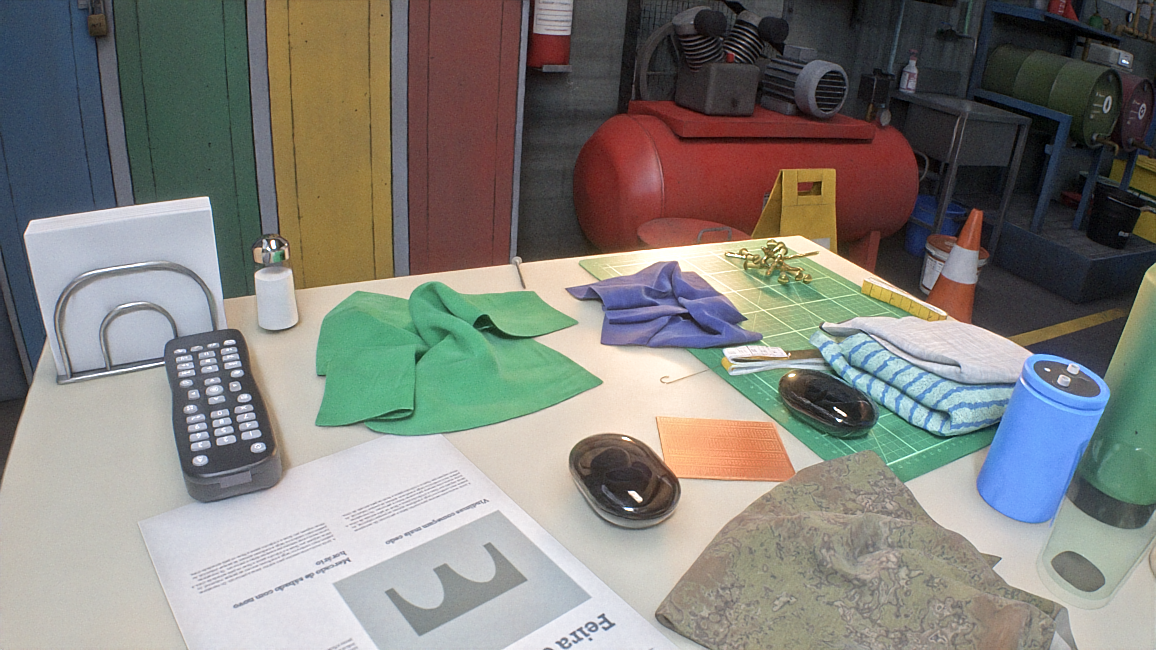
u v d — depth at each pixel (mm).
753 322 724
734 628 375
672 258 865
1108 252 3020
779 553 418
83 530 395
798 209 2006
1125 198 3145
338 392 552
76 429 481
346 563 399
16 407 1679
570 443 523
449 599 383
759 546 418
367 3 1540
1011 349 625
